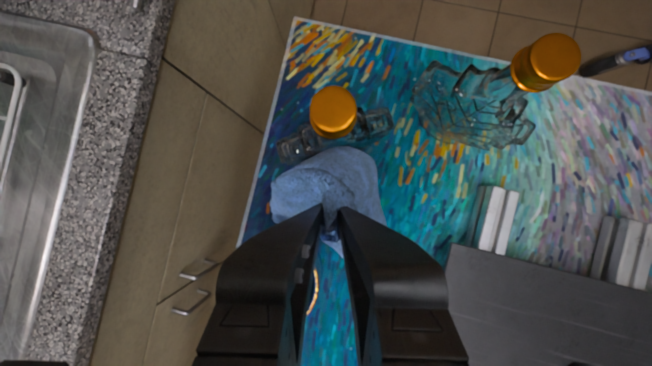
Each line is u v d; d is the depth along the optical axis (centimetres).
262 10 63.0
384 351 5.9
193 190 51.0
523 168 31.2
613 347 26.9
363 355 9.3
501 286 27.6
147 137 36.1
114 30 30.6
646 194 30.4
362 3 119.5
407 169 31.9
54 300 30.4
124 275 37.8
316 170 14.0
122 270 37.2
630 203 30.5
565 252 30.8
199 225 56.7
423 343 6.0
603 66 103.1
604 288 27.0
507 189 31.3
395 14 118.5
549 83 16.0
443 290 6.7
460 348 5.9
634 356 26.8
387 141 32.1
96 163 30.4
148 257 42.2
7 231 31.3
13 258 31.2
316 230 12.1
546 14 114.9
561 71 15.5
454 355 5.8
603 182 30.7
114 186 30.3
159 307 48.7
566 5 114.5
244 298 6.9
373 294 6.9
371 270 7.0
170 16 32.5
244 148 72.0
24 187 31.2
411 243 8.5
